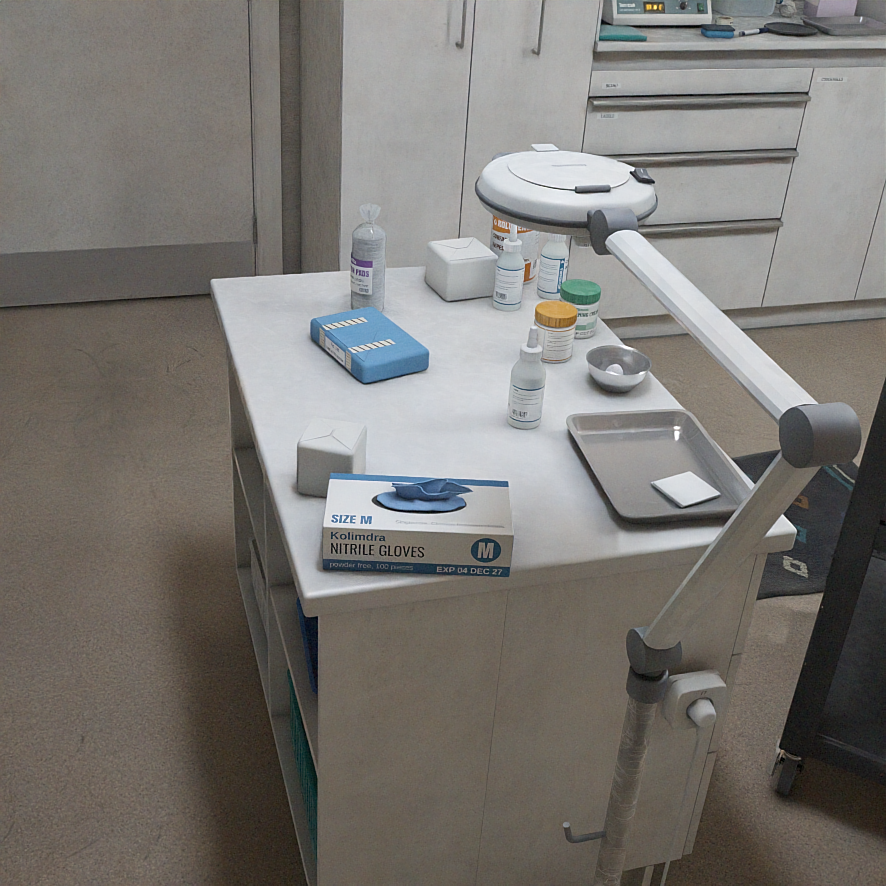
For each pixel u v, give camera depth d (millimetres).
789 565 2875
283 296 2185
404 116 3280
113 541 2820
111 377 3530
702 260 3813
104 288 3956
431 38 3187
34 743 2249
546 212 1237
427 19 3157
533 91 3348
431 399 1871
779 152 3656
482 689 1625
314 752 1697
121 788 2165
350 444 1573
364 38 3137
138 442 3217
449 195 3443
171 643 2517
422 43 3187
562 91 3373
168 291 4026
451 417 1825
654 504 1640
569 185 1256
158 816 2114
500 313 2172
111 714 2326
